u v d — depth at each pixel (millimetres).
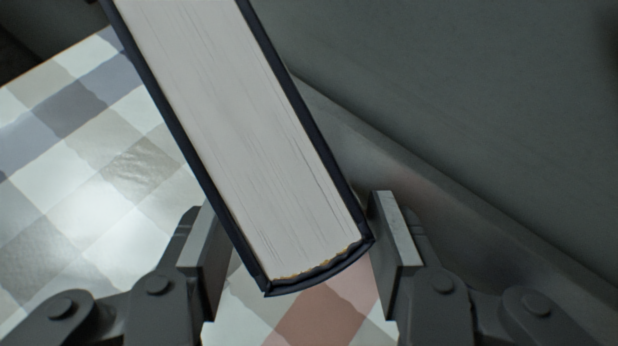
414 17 225
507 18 189
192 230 91
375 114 318
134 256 344
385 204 103
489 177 282
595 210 239
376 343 325
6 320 306
